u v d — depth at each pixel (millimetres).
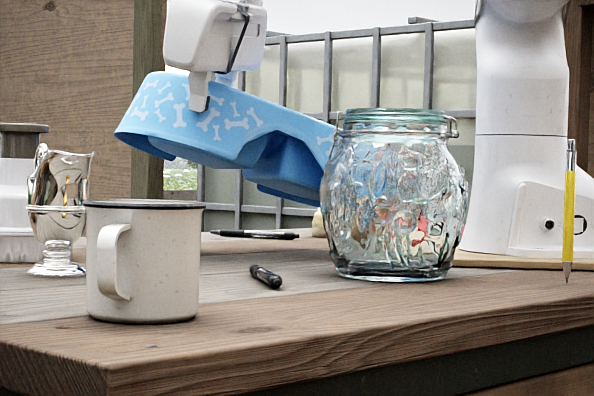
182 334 680
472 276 1091
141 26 2808
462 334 812
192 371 614
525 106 1251
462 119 2179
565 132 1279
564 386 1015
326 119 2401
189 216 726
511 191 1245
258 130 1203
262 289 934
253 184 2599
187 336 672
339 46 2420
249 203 2610
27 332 673
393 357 751
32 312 760
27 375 623
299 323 739
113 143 2955
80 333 674
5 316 738
